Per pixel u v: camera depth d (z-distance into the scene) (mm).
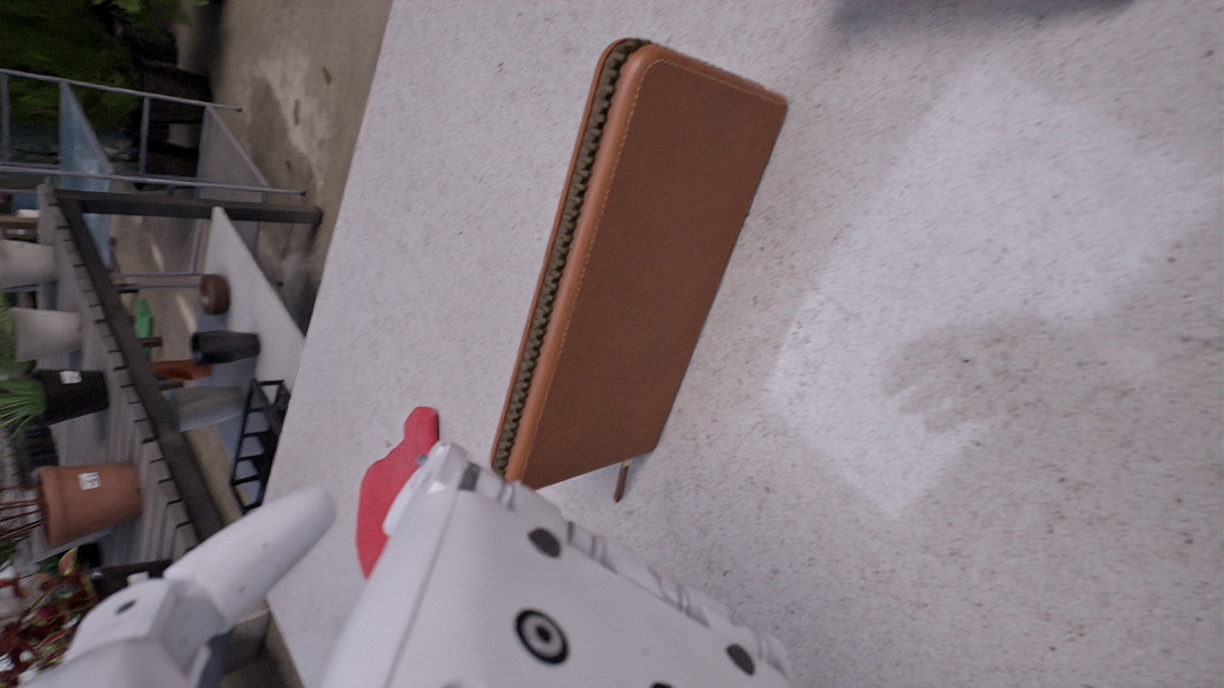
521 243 429
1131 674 232
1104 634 236
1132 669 232
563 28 386
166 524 1163
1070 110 229
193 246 3080
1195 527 217
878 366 281
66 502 1166
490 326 459
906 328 271
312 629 718
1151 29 213
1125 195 221
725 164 281
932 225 261
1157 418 221
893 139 268
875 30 269
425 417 519
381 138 532
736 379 328
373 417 584
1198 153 208
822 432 300
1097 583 236
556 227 253
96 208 1746
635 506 382
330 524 130
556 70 393
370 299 568
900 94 265
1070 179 230
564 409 285
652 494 373
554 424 285
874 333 280
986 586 260
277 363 1724
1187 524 218
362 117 1948
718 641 112
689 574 360
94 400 1350
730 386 331
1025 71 236
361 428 601
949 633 271
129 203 1788
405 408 546
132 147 2846
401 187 519
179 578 110
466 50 448
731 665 107
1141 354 222
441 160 480
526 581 90
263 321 1761
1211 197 207
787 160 300
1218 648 216
